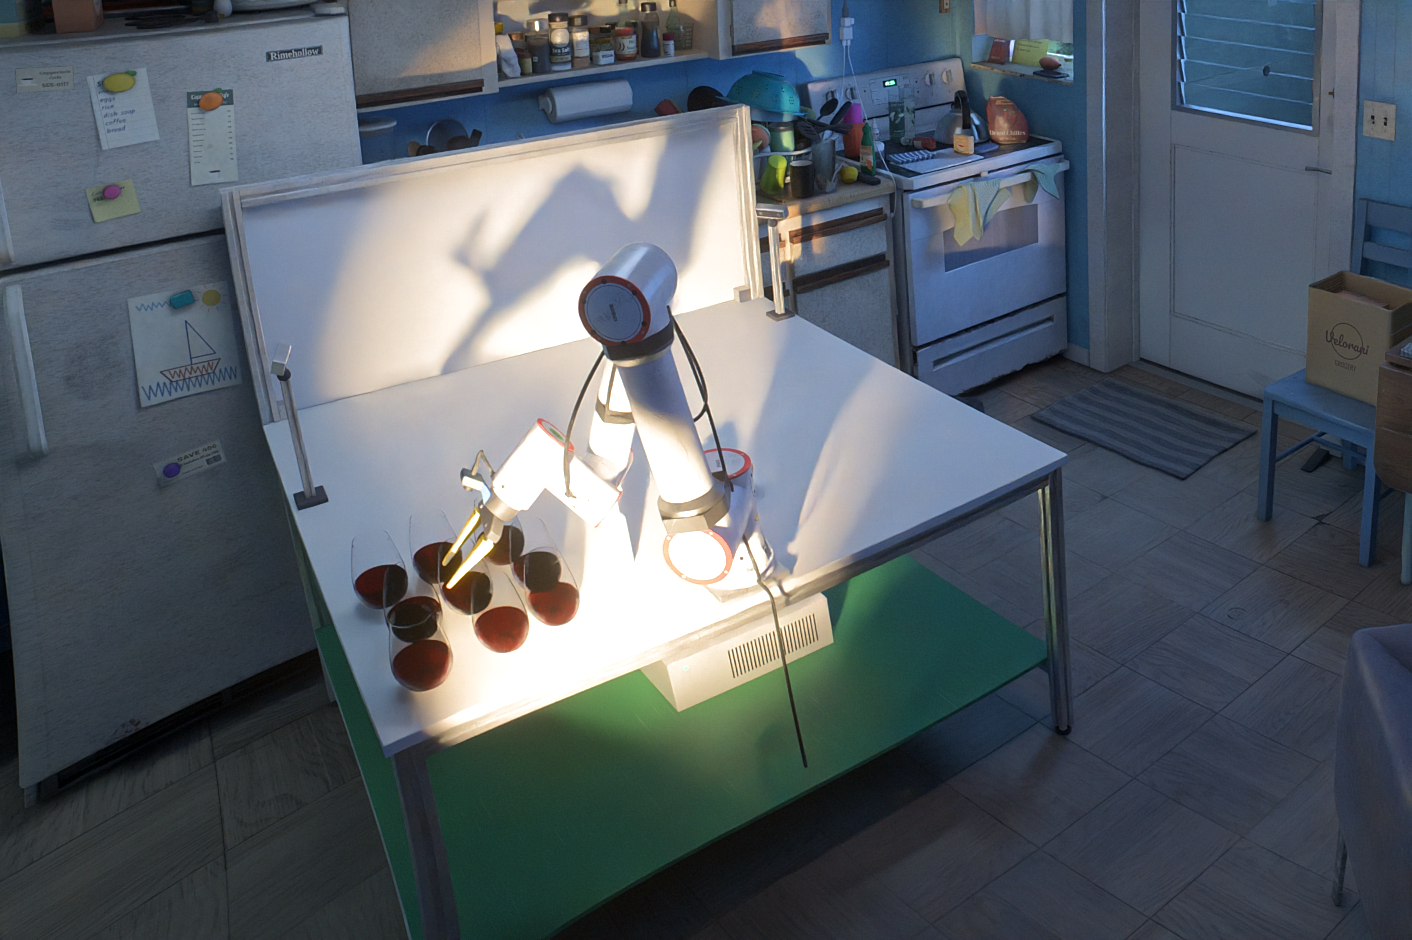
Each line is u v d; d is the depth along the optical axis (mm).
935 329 4051
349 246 2257
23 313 1772
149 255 1945
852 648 2418
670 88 3841
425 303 2413
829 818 2107
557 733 1966
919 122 4623
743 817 1832
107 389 1902
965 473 2280
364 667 1425
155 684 2000
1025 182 4344
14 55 1765
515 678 1465
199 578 2038
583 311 1558
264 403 2068
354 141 2311
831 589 2644
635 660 1623
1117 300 4542
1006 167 4293
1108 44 4368
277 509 2156
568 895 1589
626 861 1676
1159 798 2264
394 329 2348
